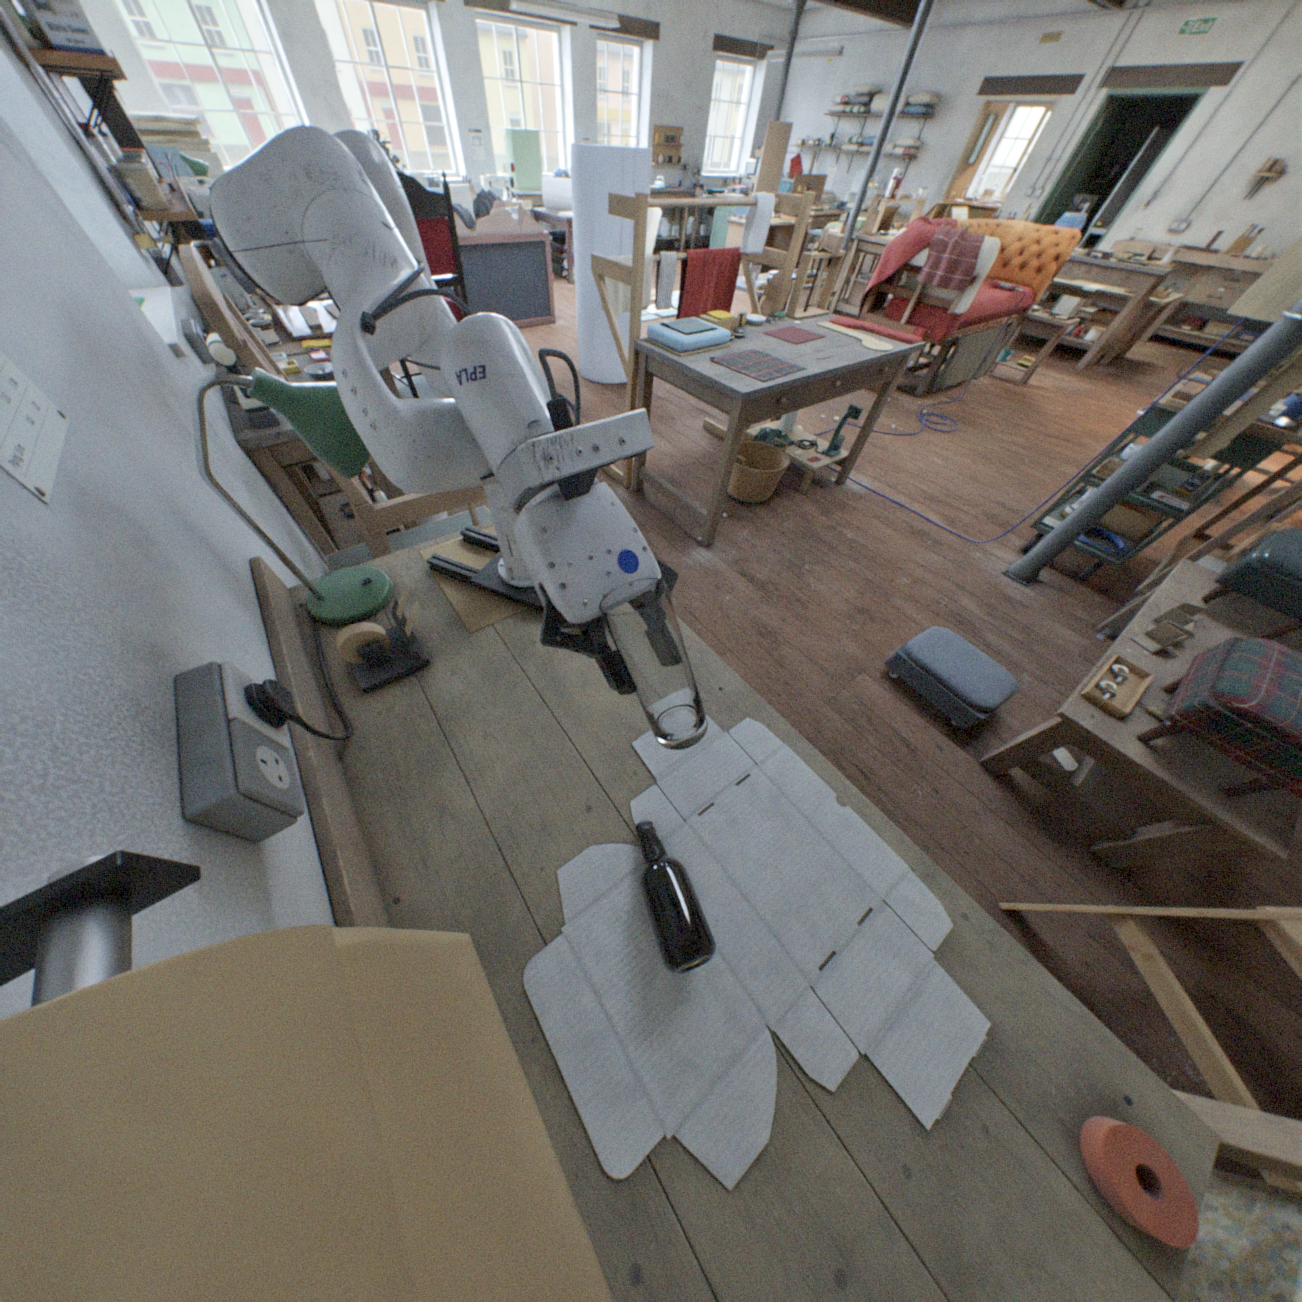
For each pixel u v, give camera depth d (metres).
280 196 0.338
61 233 0.758
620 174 2.862
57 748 0.261
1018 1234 0.389
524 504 0.328
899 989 0.497
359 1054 0.111
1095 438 3.586
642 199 1.693
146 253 1.496
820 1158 0.414
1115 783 1.590
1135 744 1.224
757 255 2.454
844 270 5.343
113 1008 0.082
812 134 7.905
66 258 0.716
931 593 2.233
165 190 1.521
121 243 1.309
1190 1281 0.431
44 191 0.789
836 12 6.942
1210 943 1.273
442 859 0.567
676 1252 0.375
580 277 3.382
